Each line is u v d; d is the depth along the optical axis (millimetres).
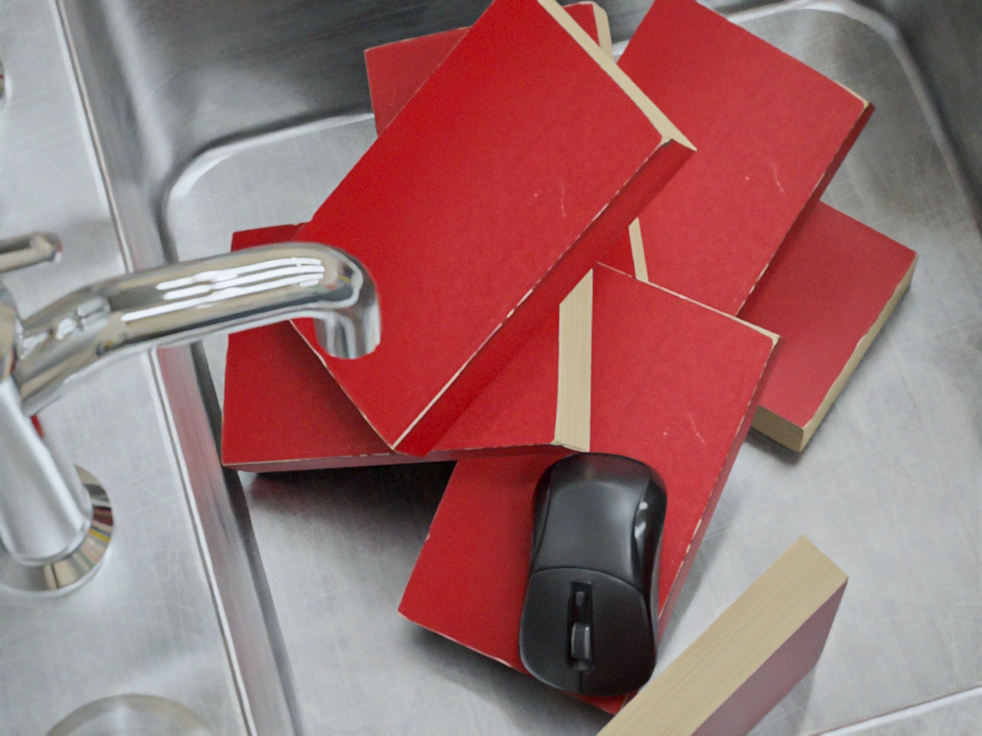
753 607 969
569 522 1002
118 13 1063
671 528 1031
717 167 1085
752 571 1093
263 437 1083
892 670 1071
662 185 991
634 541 1014
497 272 1000
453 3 1152
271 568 1096
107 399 821
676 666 959
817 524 1103
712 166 1085
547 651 1019
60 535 770
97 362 684
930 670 1071
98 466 810
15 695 775
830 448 1119
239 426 1091
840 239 1139
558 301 1008
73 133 868
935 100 1196
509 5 1019
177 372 946
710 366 1030
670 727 948
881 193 1180
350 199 1047
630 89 995
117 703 767
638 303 1039
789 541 1099
